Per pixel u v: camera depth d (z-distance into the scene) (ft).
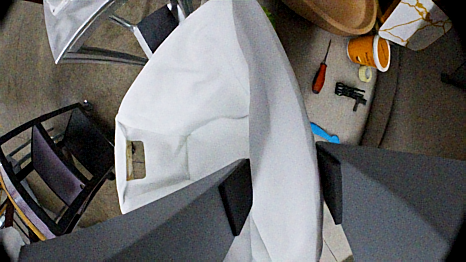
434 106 0.394
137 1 2.504
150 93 0.447
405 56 0.639
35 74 2.144
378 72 1.023
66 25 0.453
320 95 1.043
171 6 2.437
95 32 2.543
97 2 0.473
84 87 3.082
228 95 0.494
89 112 3.399
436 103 0.365
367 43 0.658
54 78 2.598
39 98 2.578
